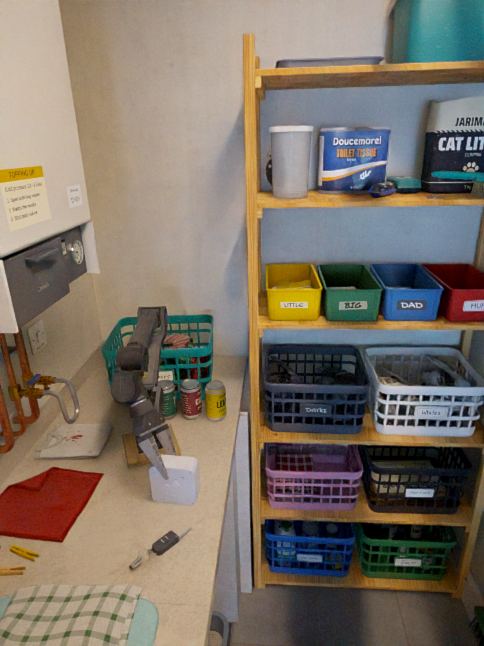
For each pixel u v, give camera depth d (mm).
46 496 1147
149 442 1057
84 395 1619
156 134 1595
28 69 821
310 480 1814
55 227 924
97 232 1743
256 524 1755
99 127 1599
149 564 959
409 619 1752
